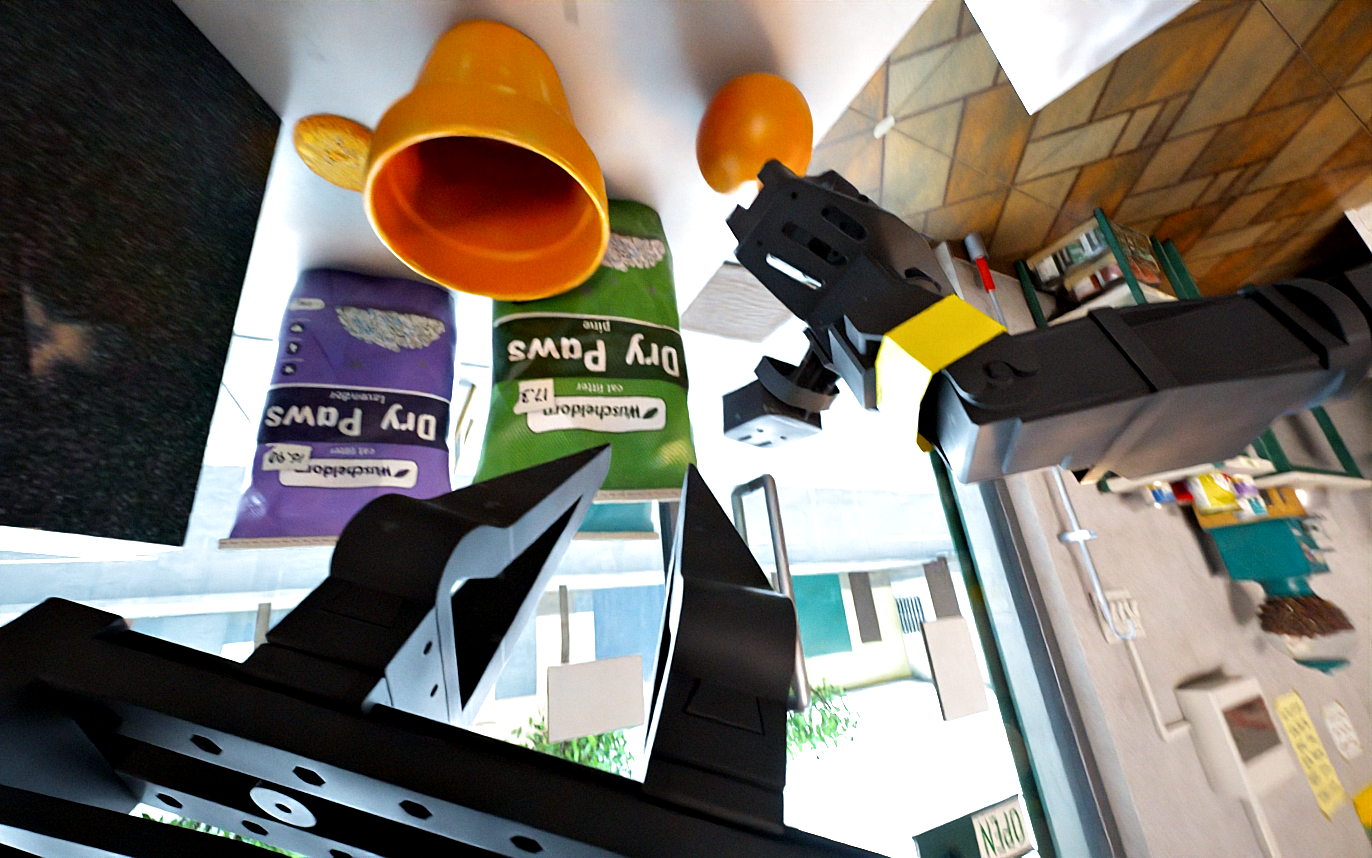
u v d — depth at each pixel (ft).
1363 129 4.509
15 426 0.673
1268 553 4.972
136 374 0.823
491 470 1.253
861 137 4.082
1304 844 4.460
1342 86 4.073
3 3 0.716
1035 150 4.374
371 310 1.650
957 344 0.628
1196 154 4.593
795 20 1.108
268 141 1.148
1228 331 0.579
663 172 1.448
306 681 0.230
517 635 0.400
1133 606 4.444
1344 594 6.198
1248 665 5.126
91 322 0.772
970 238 5.292
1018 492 4.526
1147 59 3.698
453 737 0.233
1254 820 4.184
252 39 1.042
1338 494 6.291
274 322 1.913
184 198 0.939
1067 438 0.599
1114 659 4.156
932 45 3.454
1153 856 3.563
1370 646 6.003
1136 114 4.131
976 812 3.244
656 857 0.198
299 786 0.223
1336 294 0.534
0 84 0.702
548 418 1.234
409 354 1.653
